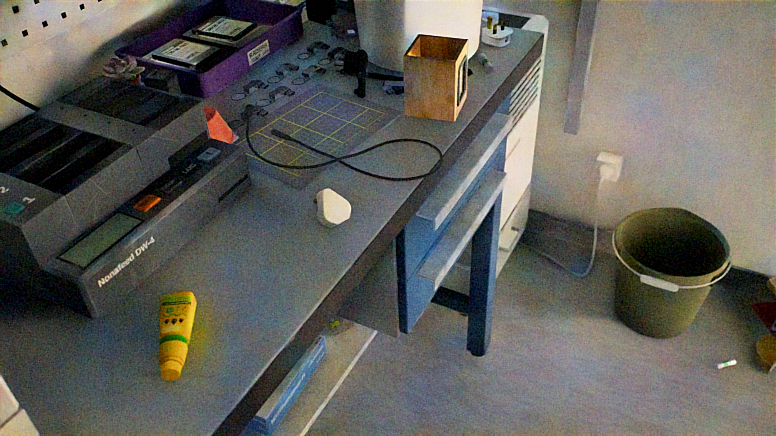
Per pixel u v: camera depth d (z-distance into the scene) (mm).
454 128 1034
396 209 886
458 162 1167
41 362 707
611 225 2078
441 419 1682
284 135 1014
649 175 1920
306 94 1126
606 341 1856
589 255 2125
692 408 1682
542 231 2204
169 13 1359
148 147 815
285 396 1425
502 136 1255
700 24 1627
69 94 903
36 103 1151
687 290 1704
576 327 1898
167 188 814
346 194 914
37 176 789
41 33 1085
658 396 1712
